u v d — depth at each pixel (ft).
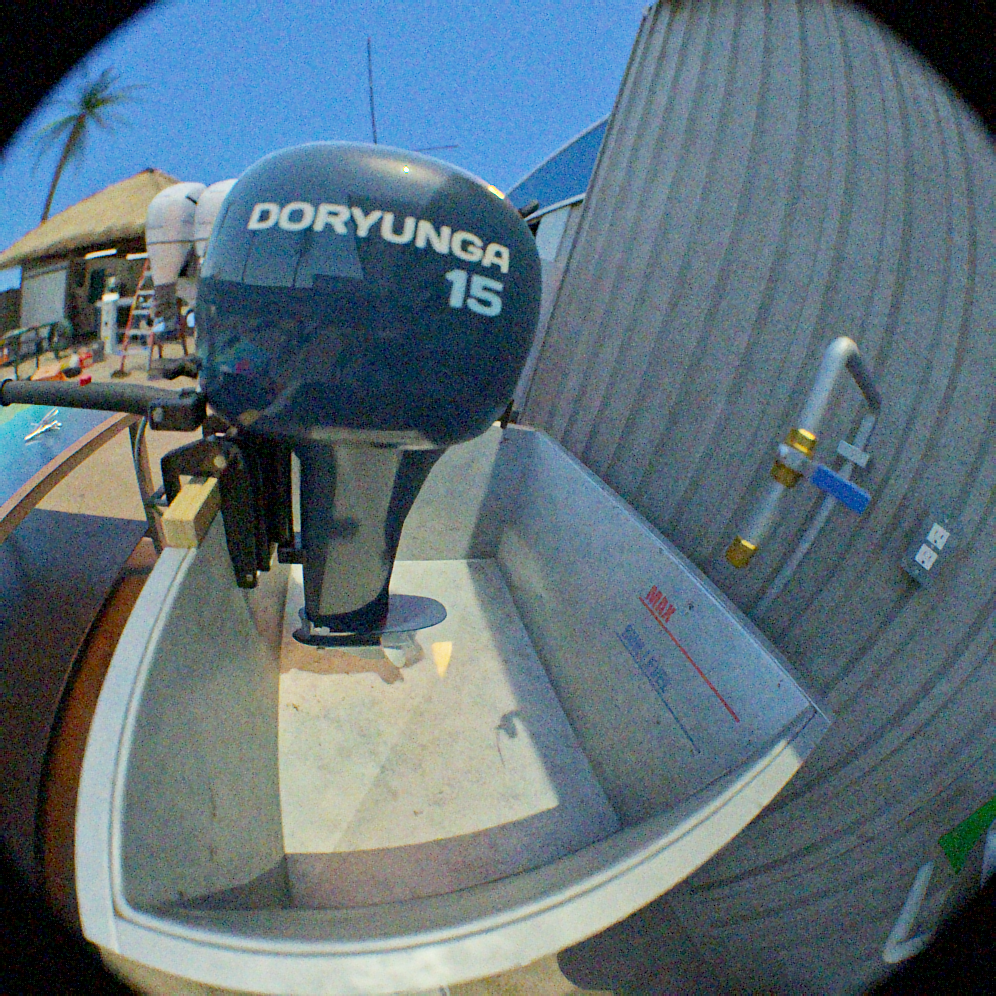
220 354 1.006
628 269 3.408
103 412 2.184
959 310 0.665
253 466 1.461
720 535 2.401
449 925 0.415
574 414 4.317
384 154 0.848
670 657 2.086
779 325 1.937
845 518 1.574
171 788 0.561
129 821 0.301
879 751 0.989
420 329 1.157
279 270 0.888
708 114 1.915
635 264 3.299
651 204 2.957
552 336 4.777
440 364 1.268
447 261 1.069
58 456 1.428
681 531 2.828
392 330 1.121
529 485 4.018
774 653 1.508
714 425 2.476
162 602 0.867
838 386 1.588
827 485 0.822
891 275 1.030
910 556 1.059
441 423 1.444
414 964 0.302
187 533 1.088
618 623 2.580
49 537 2.237
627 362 3.494
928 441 1.026
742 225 2.034
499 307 1.262
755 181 1.783
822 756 1.368
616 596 2.632
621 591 2.587
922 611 1.001
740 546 1.220
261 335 0.986
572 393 4.298
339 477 1.698
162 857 0.337
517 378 1.611
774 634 1.948
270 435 1.272
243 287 0.890
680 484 2.784
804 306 1.675
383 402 1.264
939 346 0.861
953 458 0.904
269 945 0.227
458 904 0.768
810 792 1.296
